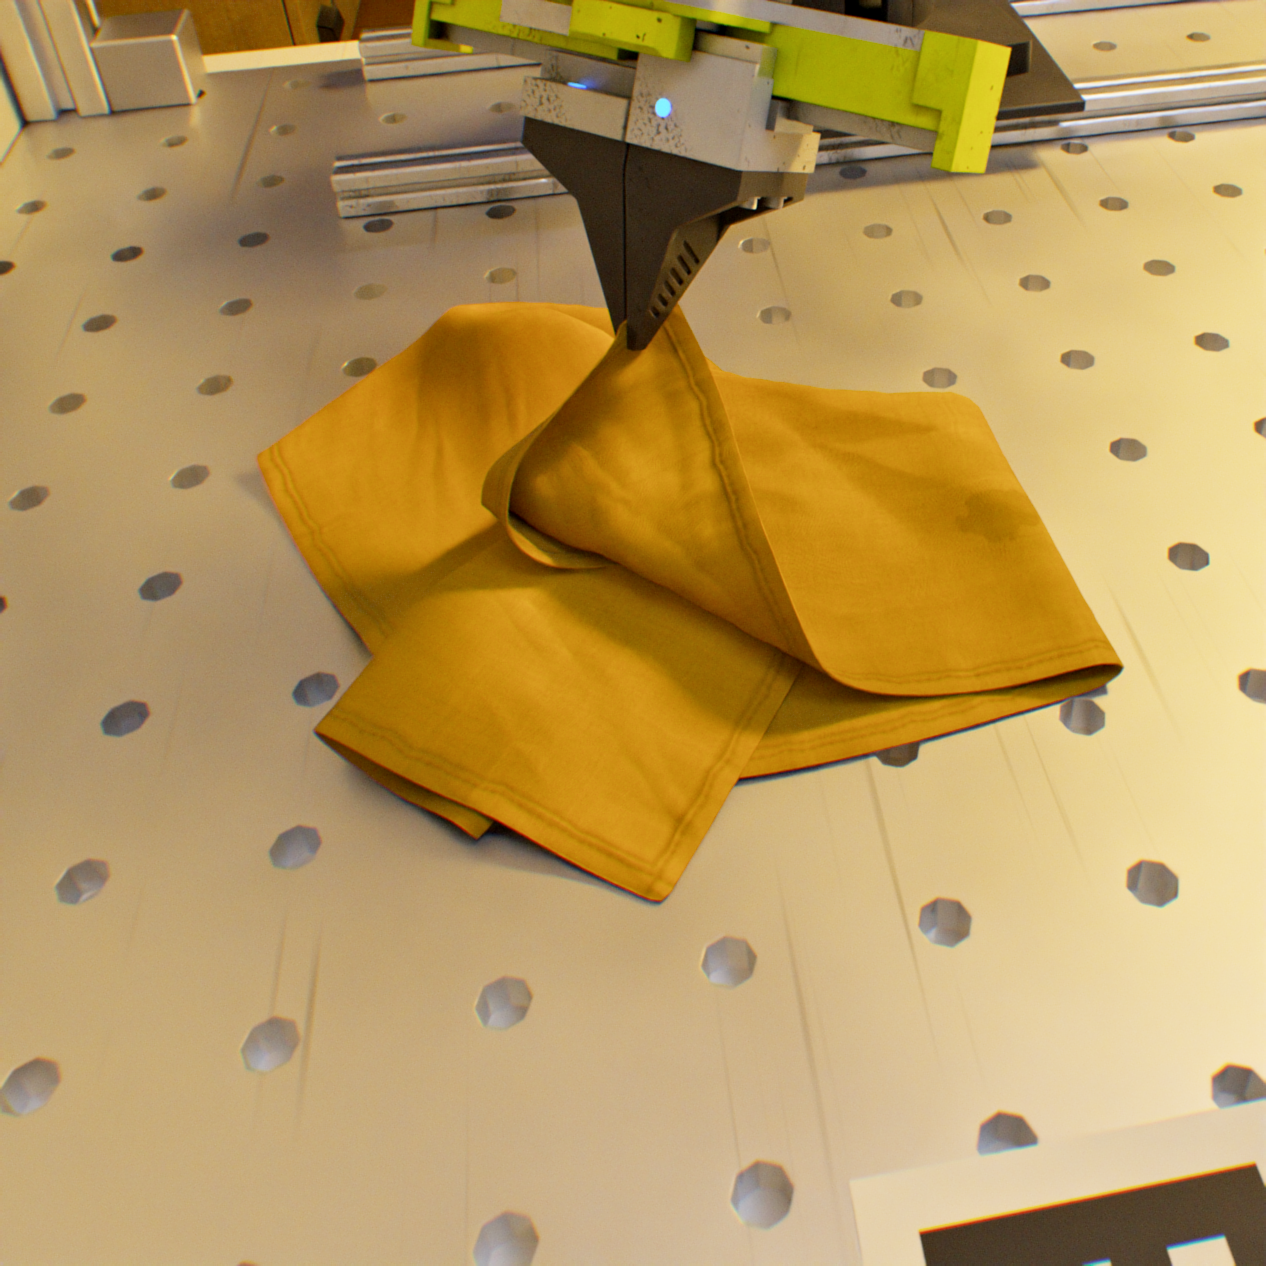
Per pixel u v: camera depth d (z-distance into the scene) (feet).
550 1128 0.954
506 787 1.147
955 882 1.100
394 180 1.930
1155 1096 0.962
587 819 1.138
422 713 1.194
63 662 1.304
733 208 1.330
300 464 1.502
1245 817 1.141
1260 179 1.983
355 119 2.202
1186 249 1.838
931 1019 1.011
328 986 1.040
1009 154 2.058
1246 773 1.175
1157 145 2.071
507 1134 0.952
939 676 1.254
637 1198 0.917
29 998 1.037
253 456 1.540
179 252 1.891
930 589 1.337
